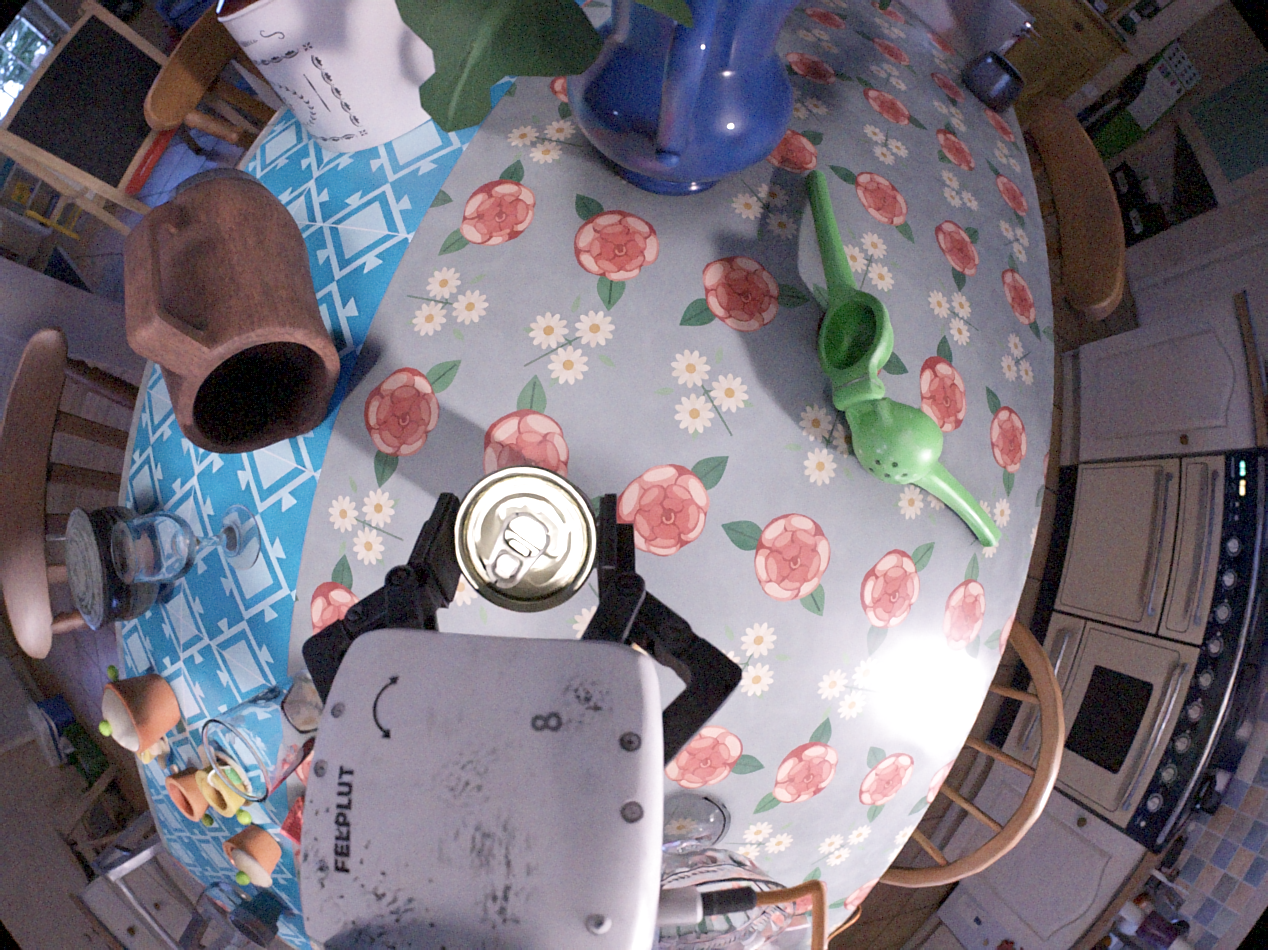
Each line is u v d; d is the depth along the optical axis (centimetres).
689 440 26.1
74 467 24.5
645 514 25.9
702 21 9.1
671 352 26.2
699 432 26.2
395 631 11.3
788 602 26.3
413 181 25.4
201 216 12.7
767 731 26.0
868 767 26.4
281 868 22.9
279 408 22.5
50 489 43.3
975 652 27.2
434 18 6.9
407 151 25.4
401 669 10.2
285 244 17.8
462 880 6.0
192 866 21.3
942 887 105.9
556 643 11.4
